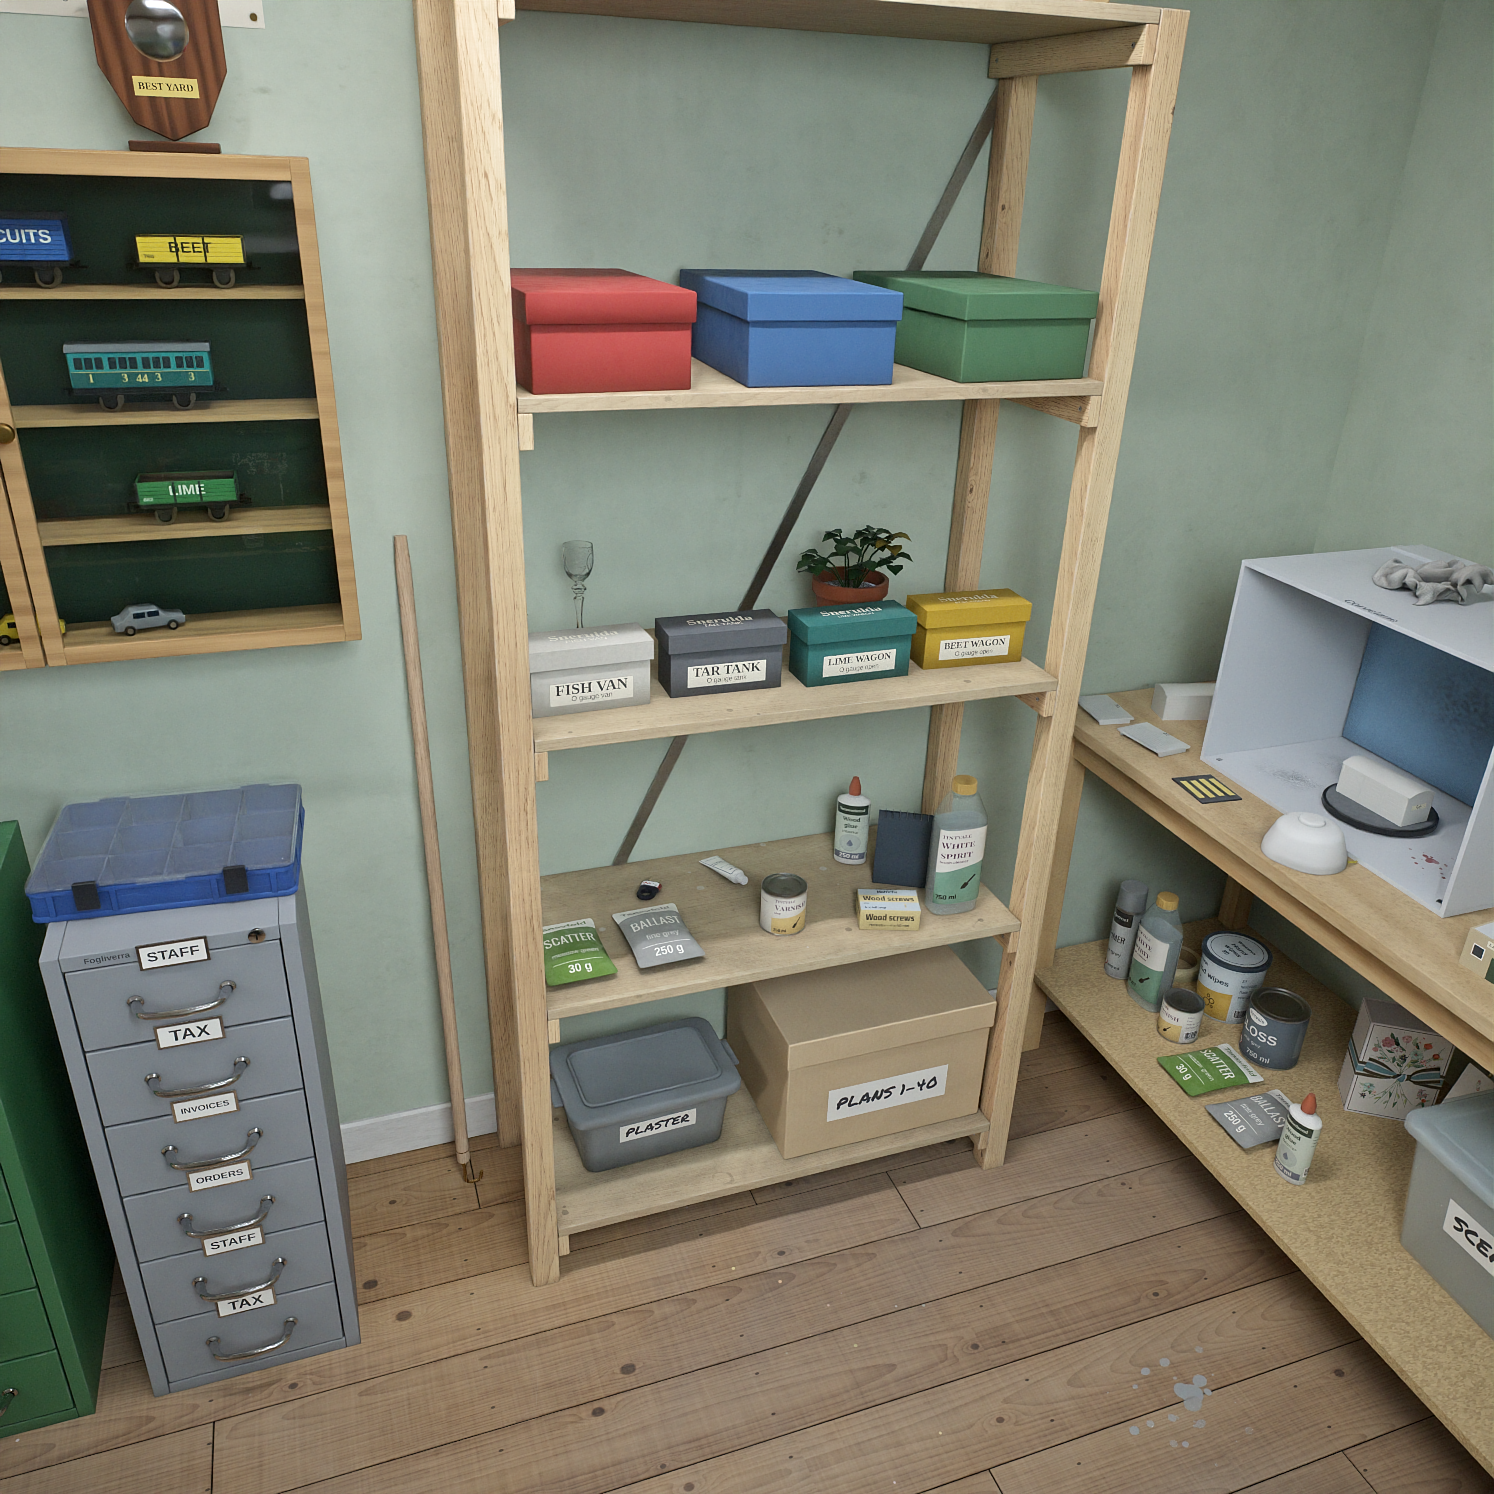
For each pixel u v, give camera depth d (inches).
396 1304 79.33
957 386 63.79
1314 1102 77.67
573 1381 74.77
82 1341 70.97
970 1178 90.88
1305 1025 88.65
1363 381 90.78
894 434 80.63
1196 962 100.26
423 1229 84.90
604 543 76.99
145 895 62.95
